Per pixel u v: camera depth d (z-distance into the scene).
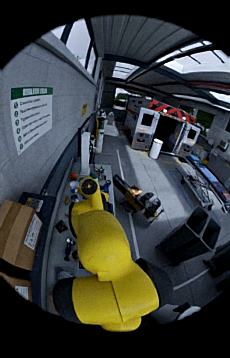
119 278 0.122
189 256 1.016
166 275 0.128
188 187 3.102
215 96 2.707
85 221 0.212
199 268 1.175
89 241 0.147
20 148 0.364
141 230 1.801
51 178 0.806
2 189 0.261
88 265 0.128
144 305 0.079
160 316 0.444
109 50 1.894
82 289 0.097
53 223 0.755
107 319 0.058
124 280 0.118
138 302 0.083
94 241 0.145
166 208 2.303
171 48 1.143
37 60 0.237
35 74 0.288
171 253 1.471
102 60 2.438
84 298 0.082
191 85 2.920
